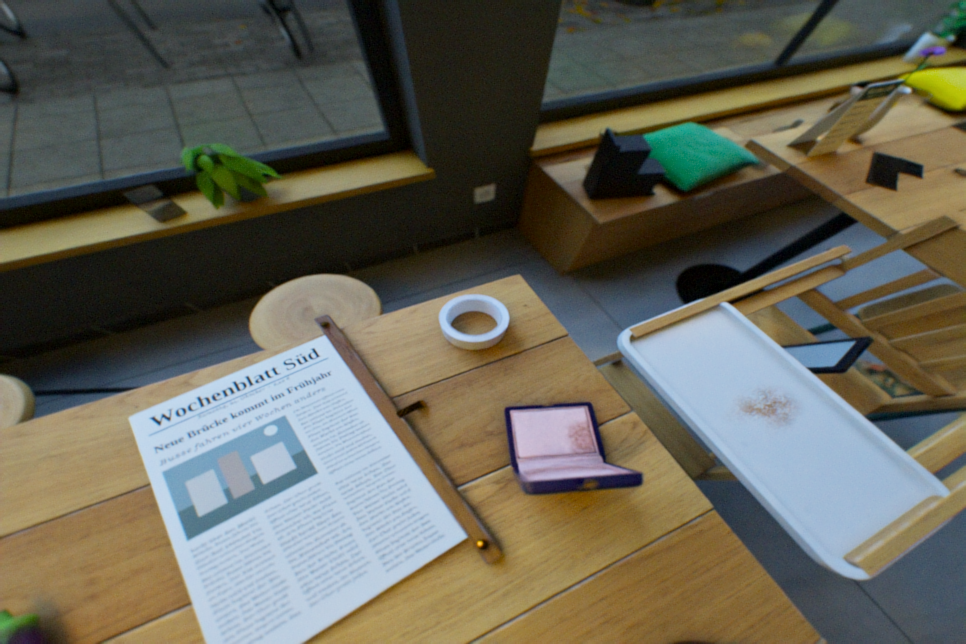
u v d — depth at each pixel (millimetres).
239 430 418
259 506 377
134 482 392
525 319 528
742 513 1035
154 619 340
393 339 501
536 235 1481
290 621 329
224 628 326
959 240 511
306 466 399
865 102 701
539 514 392
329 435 417
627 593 358
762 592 363
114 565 353
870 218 712
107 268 974
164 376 1181
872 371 1297
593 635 340
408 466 402
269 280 1292
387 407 431
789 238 1664
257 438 413
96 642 323
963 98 1435
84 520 372
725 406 488
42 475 392
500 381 474
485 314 530
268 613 332
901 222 697
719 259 1573
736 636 344
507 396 463
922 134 878
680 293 1442
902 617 921
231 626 327
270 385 447
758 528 1016
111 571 350
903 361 645
